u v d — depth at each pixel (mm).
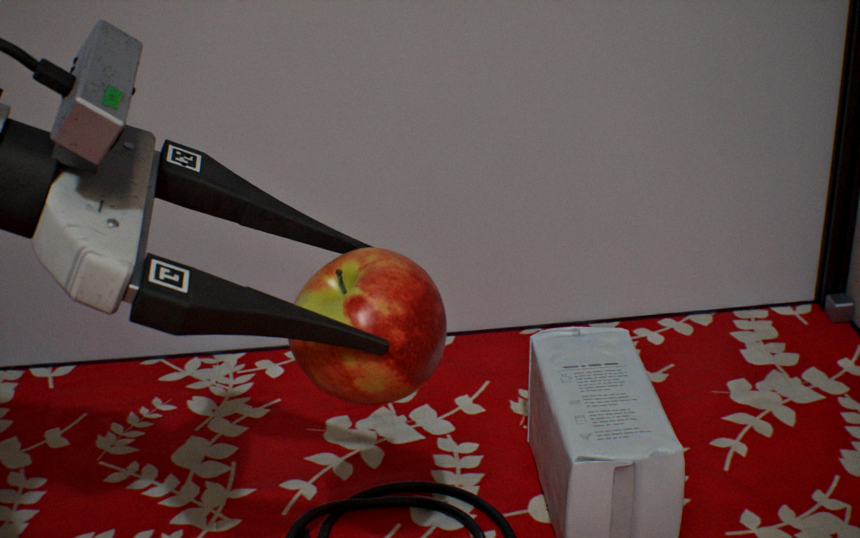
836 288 1106
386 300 661
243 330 619
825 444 942
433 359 681
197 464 939
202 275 616
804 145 1059
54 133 574
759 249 1097
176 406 1005
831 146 1063
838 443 942
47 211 602
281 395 1017
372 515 885
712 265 1098
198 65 967
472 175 1034
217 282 617
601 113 1025
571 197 1054
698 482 908
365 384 665
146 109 977
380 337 651
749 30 1009
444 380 1031
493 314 1092
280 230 706
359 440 962
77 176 627
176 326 597
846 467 916
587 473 788
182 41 958
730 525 865
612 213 1065
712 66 1019
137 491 911
